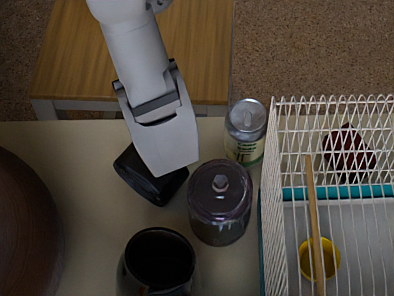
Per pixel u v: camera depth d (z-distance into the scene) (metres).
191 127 0.782
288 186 0.890
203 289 0.853
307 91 1.942
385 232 0.919
